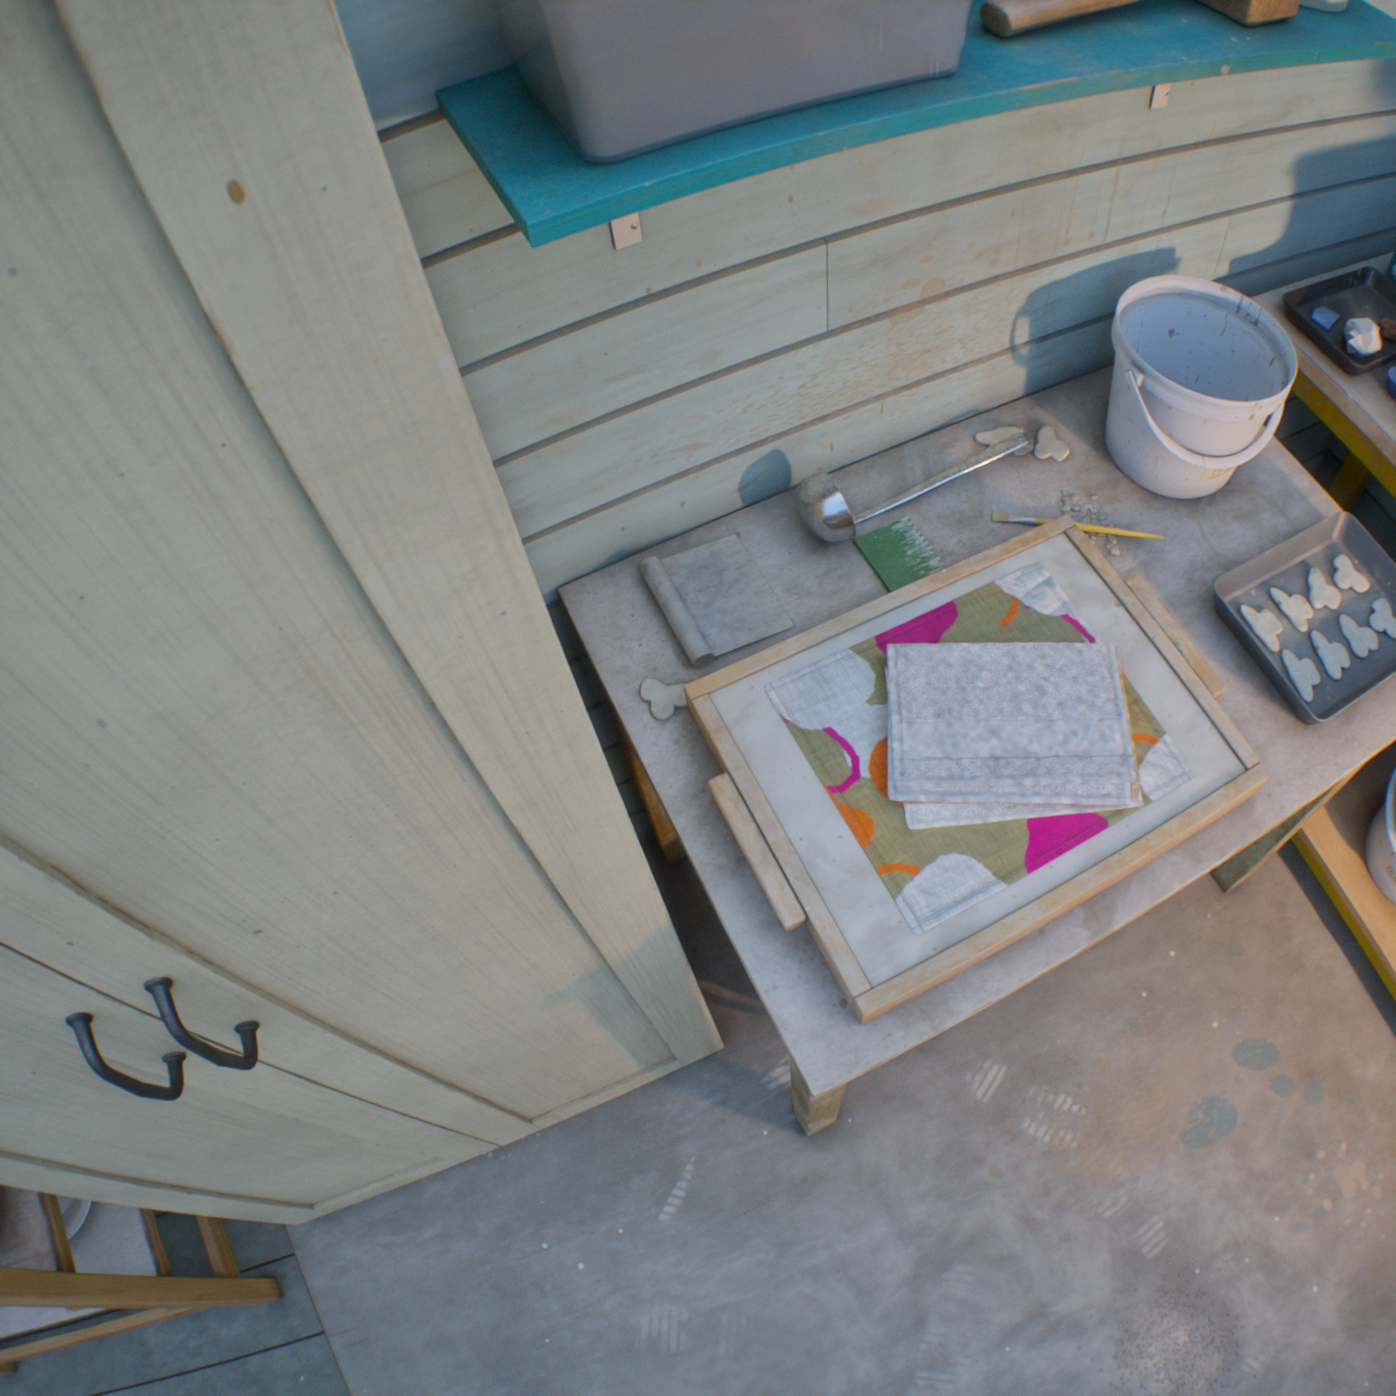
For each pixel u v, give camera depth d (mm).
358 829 576
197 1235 1449
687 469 1070
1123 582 1008
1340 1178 1341
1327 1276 1262
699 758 1000
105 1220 1201
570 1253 1425
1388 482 1076
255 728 463
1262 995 1518
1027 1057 1521
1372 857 1454
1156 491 1113
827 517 1053
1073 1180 1412
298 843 559
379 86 591
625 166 529
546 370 872
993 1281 1347
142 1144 850
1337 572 1034
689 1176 1476
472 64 608
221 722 448
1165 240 1073
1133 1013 1535
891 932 856
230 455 338
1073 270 1055
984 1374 1273
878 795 920
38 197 227
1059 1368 1262
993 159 875
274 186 259
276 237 273
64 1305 901
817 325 971
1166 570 1065
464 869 675
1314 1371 1184
